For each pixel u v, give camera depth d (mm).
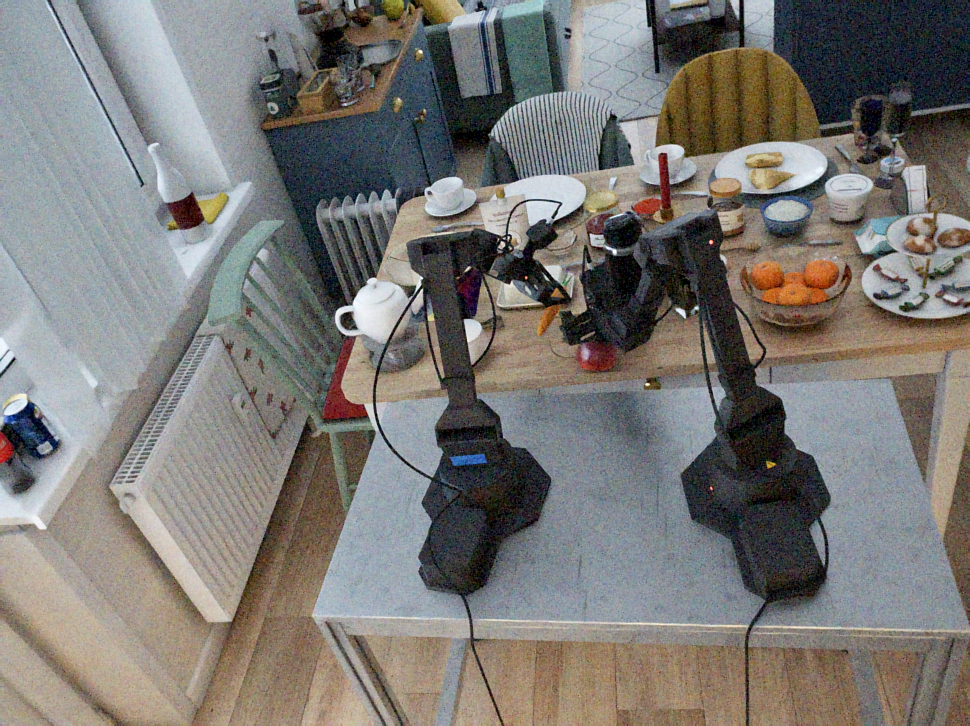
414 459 1480
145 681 1931
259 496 2331
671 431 1400
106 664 1897
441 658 2058
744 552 1177
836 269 1563
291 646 2180
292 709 2037
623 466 1362
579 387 1706
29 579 1695
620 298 1513
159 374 2082
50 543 1656
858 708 1755
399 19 3385
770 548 1121
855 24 3219
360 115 2735
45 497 1601
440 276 1212
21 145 1874
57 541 1681
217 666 2181
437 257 1203
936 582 1091
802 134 2461
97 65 2248
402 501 1407
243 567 2199
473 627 1215
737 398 1160
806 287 1532
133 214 2342
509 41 3884
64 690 1905
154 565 1986
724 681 1861
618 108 4307
